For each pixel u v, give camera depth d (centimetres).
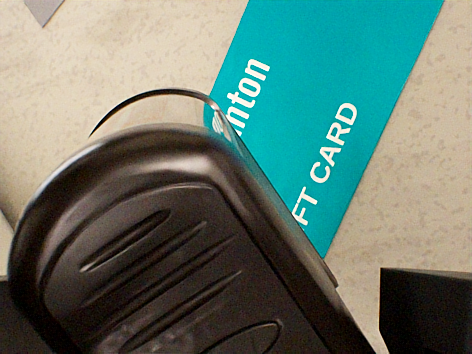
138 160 7.9
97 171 7.9
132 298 8.2
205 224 8.0
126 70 23.2
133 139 8.0
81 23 24.3
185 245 8.1
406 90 18.5
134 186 7.9
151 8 22.8
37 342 10.2
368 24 19.0
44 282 8.1
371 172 18.8
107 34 23.7
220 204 8.0
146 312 8.2
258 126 20.5
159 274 8.1
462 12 17.9
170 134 8.0
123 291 8.1
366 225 18.7
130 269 8.1
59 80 24.6
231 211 8.0
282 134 20.1
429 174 18.0
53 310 8.1
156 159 7.9
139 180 7.9
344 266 18.9
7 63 25.9
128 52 23.2
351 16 19.3
